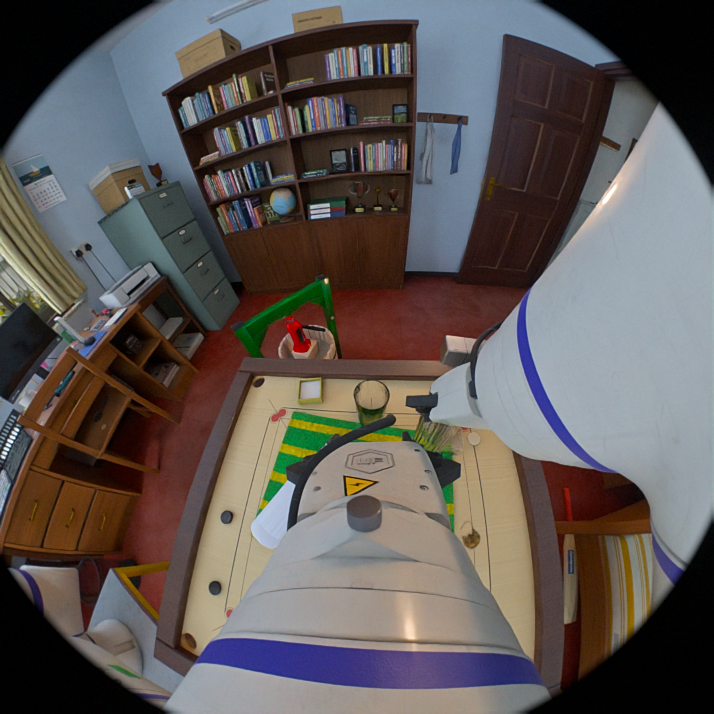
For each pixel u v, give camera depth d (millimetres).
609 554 278
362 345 1520
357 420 490
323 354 1188
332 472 130
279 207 1419
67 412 553
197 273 1486
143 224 979
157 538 730
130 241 1068
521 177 1056
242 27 472
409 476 117
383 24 426
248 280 1998
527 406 66
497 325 151
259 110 971
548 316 53
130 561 610
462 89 772
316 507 95
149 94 697
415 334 1540
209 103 775
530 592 198
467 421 144
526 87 570
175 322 1547
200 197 1520
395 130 1076
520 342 68
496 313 1615
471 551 279
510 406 78
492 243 1537
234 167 1322
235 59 567
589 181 943
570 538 544
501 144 921
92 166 702
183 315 1710
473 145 1065
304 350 1098
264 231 1562
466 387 133
